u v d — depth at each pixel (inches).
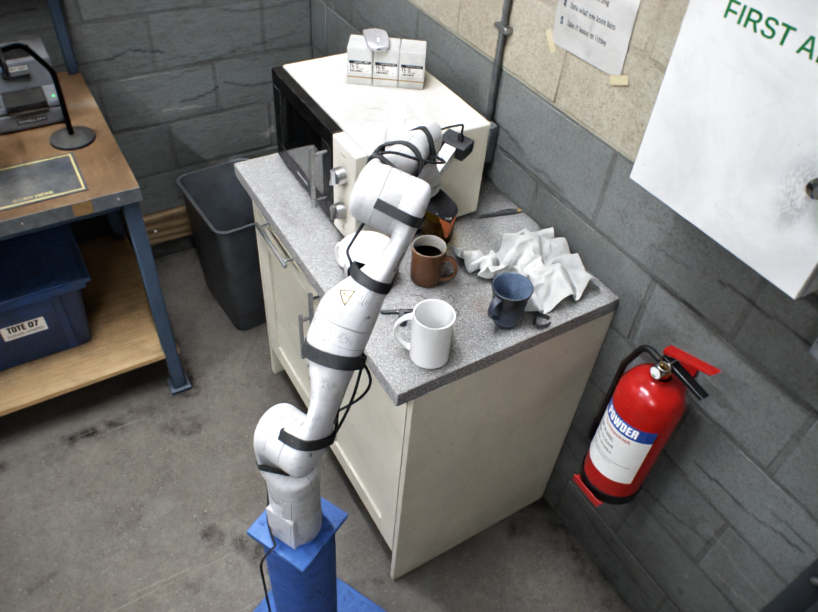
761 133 38.52
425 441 59.79
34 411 90.91
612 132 56.52
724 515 59.49
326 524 51.32
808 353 47.17
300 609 55.91
